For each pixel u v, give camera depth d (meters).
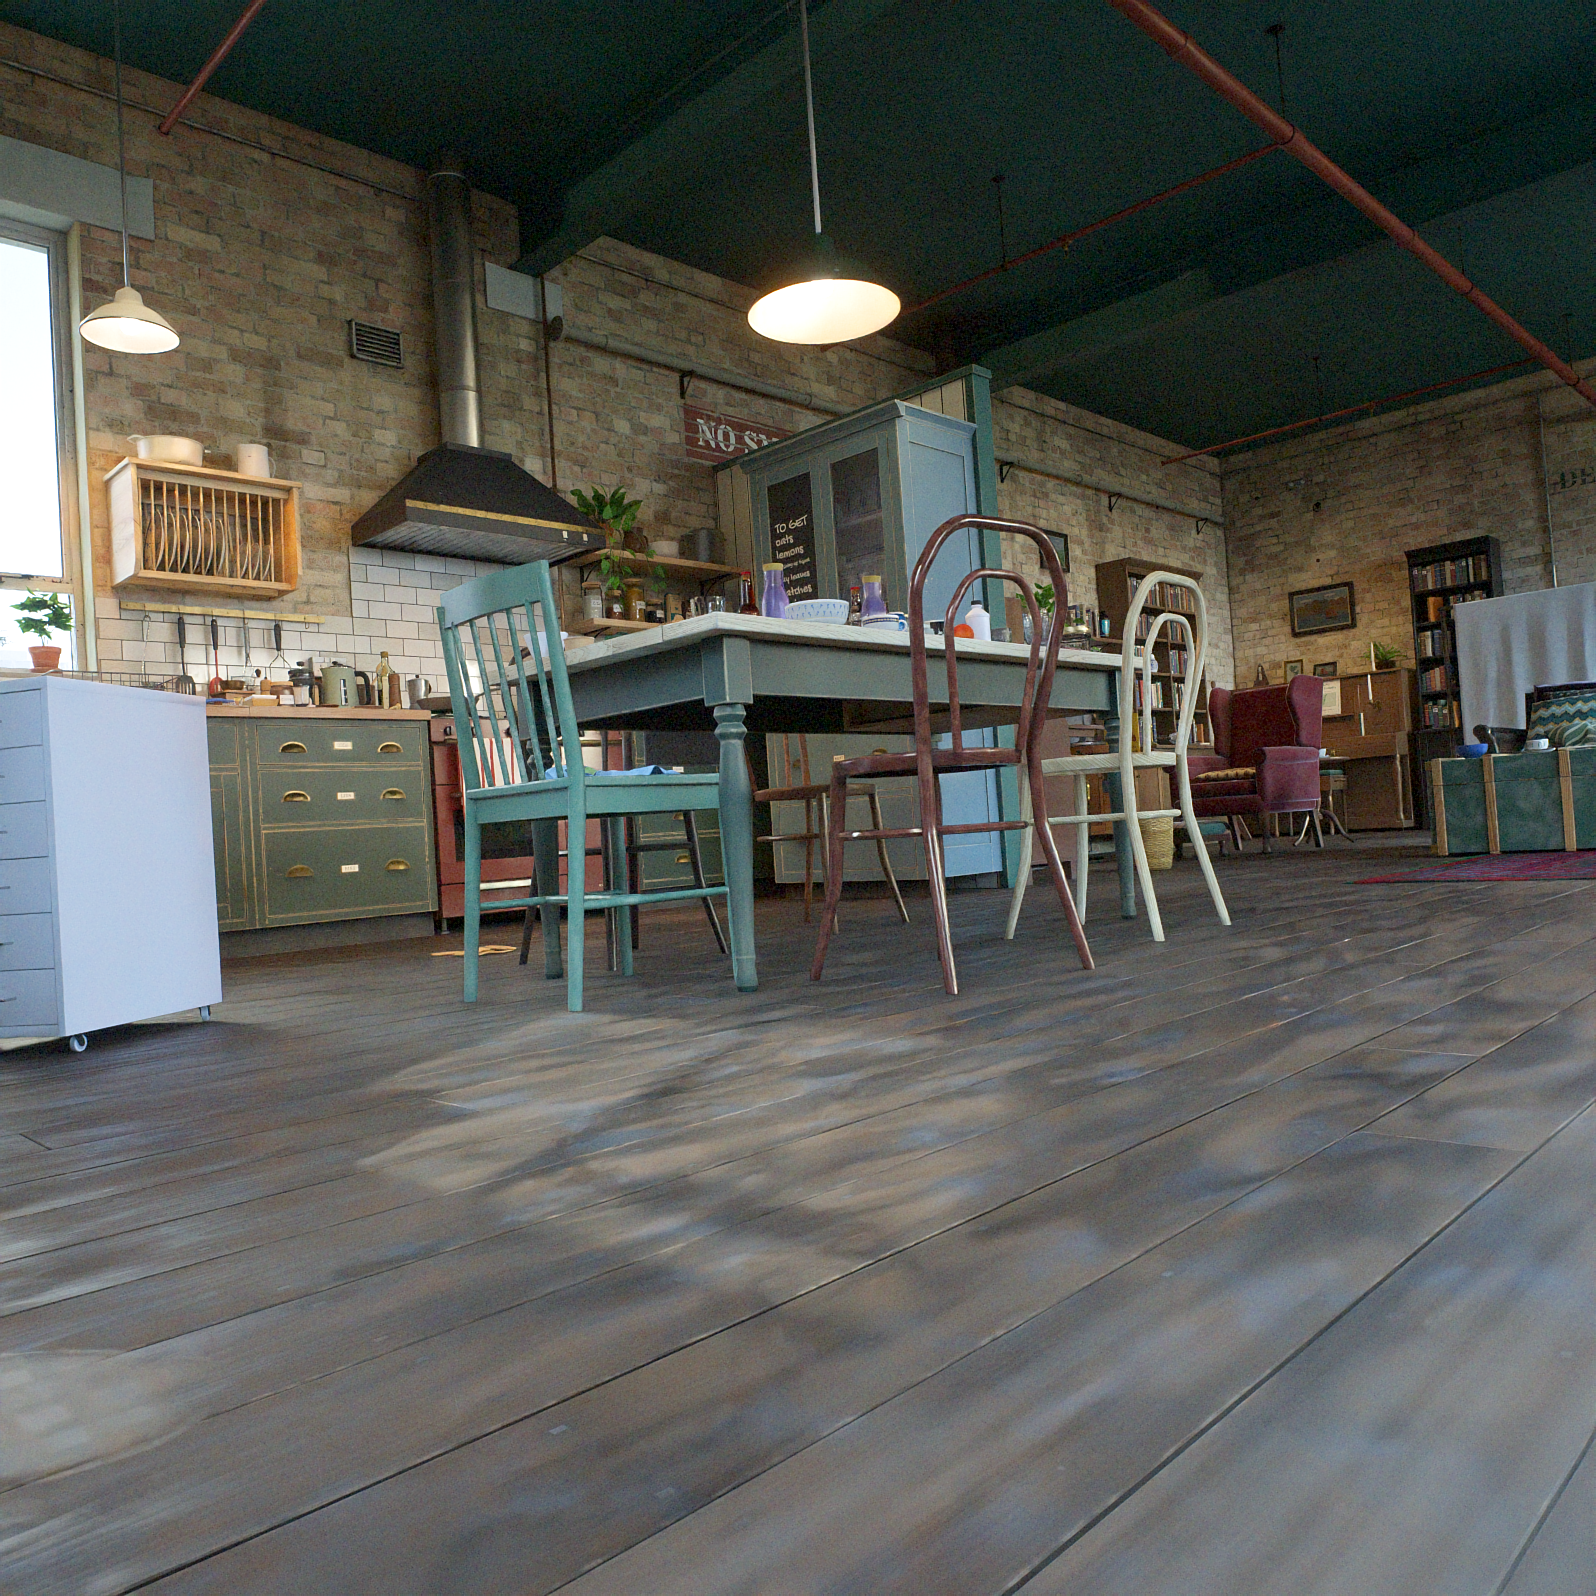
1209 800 7.614
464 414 5.519
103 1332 0.849
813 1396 0.686
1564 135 5.733
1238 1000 1.963
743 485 6.710
